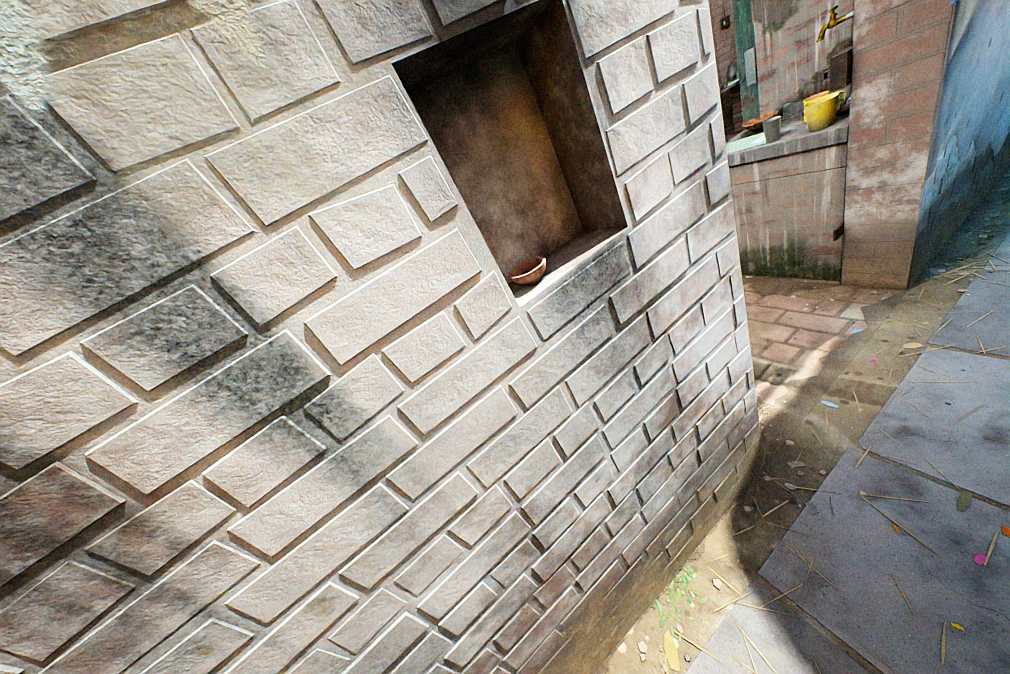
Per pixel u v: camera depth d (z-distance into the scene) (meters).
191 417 0.349
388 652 0.556
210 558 0.392
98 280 0.291
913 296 1.421
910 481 0.953
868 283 1.559
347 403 0.424
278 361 0.373
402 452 0.478
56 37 0.250
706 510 1.028
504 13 0.399
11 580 0.313
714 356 0.823
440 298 0.450
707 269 0.718
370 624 0.528
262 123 0.321
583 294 0.569
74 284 0.285
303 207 0.352
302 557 0.446
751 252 1.953
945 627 0.733
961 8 0.999
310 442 0.411
